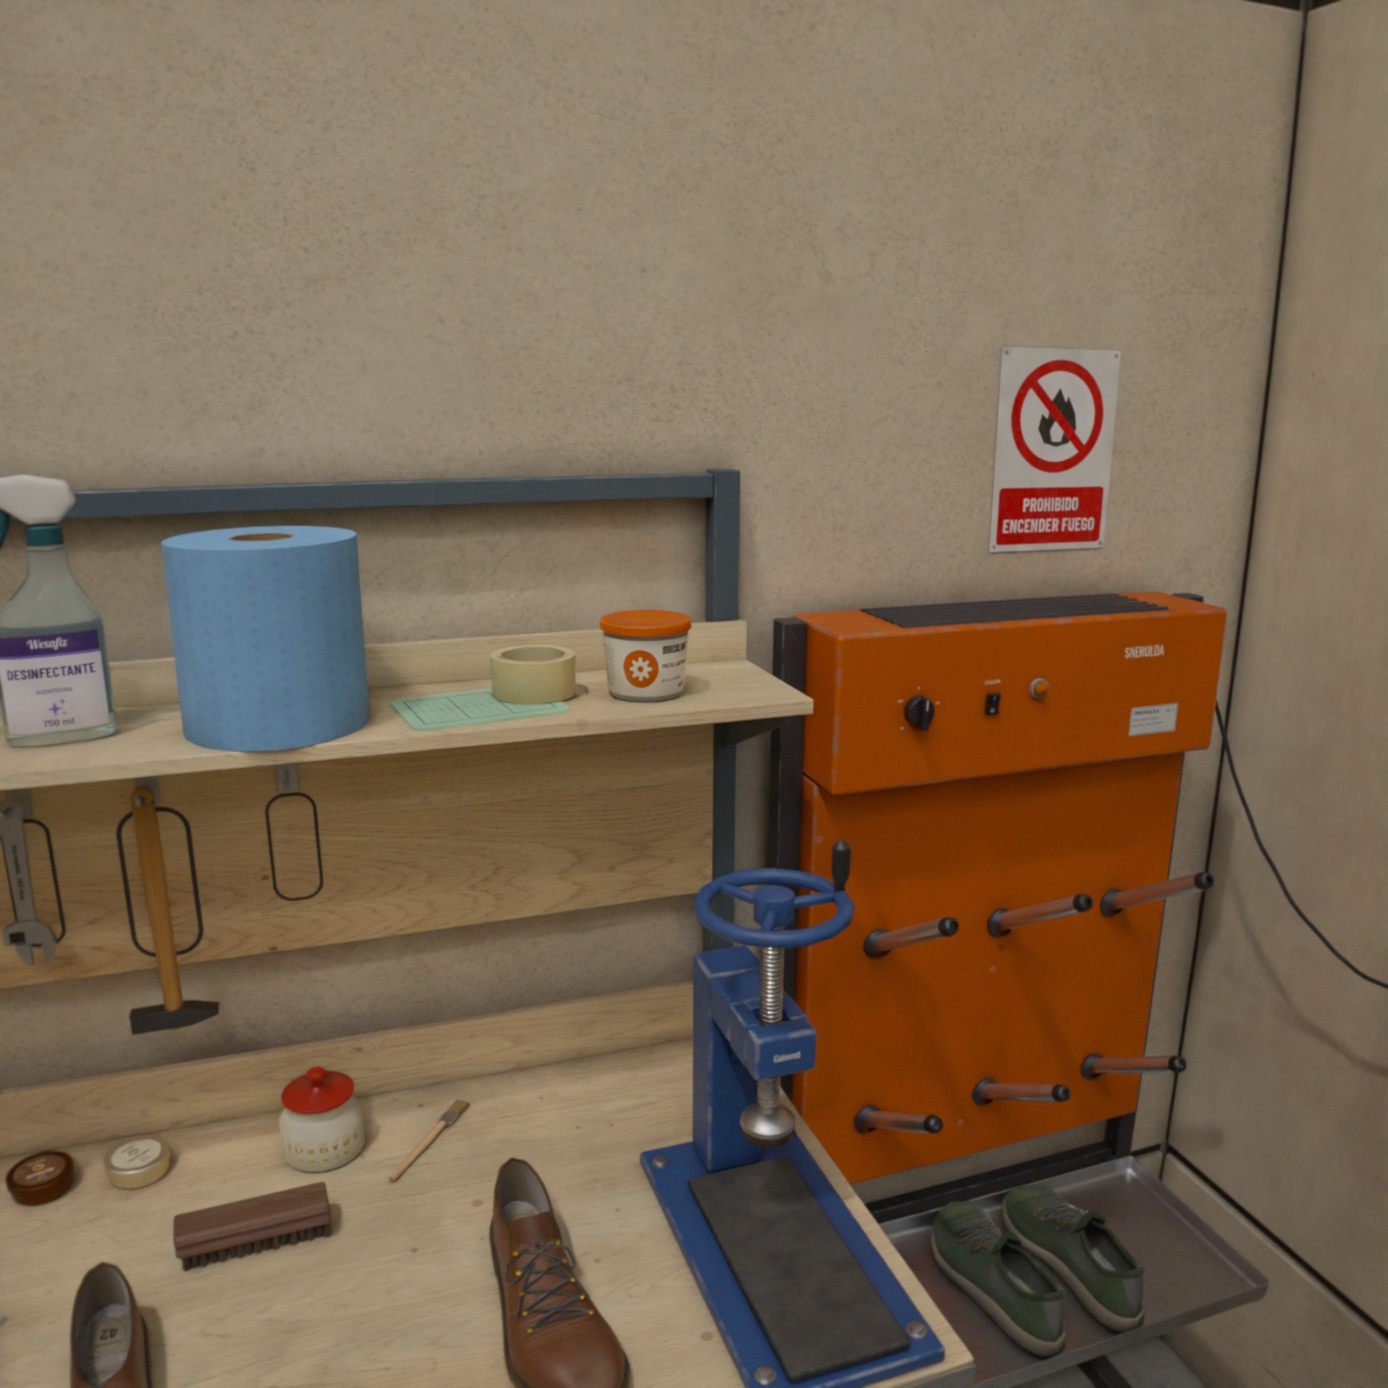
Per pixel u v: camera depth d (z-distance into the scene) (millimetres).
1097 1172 1927
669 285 1436
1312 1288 1837
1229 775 1943
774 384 1516
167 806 1343
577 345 1417
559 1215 1300
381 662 1380
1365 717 1671
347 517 1377
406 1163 1373
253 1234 1219
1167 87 1599
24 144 1168
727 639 1525
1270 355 1797
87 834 1320
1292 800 1816
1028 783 1677
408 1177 1360
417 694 1356
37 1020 1401
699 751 1560
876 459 1593
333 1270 1209
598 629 1472
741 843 1677
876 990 1680
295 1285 1187
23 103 1158
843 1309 1127
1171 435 1751
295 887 1420
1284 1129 1877
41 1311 1138
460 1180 1357
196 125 1218
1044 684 1559
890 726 1507
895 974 1684
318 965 1507
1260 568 1840
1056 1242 1713
